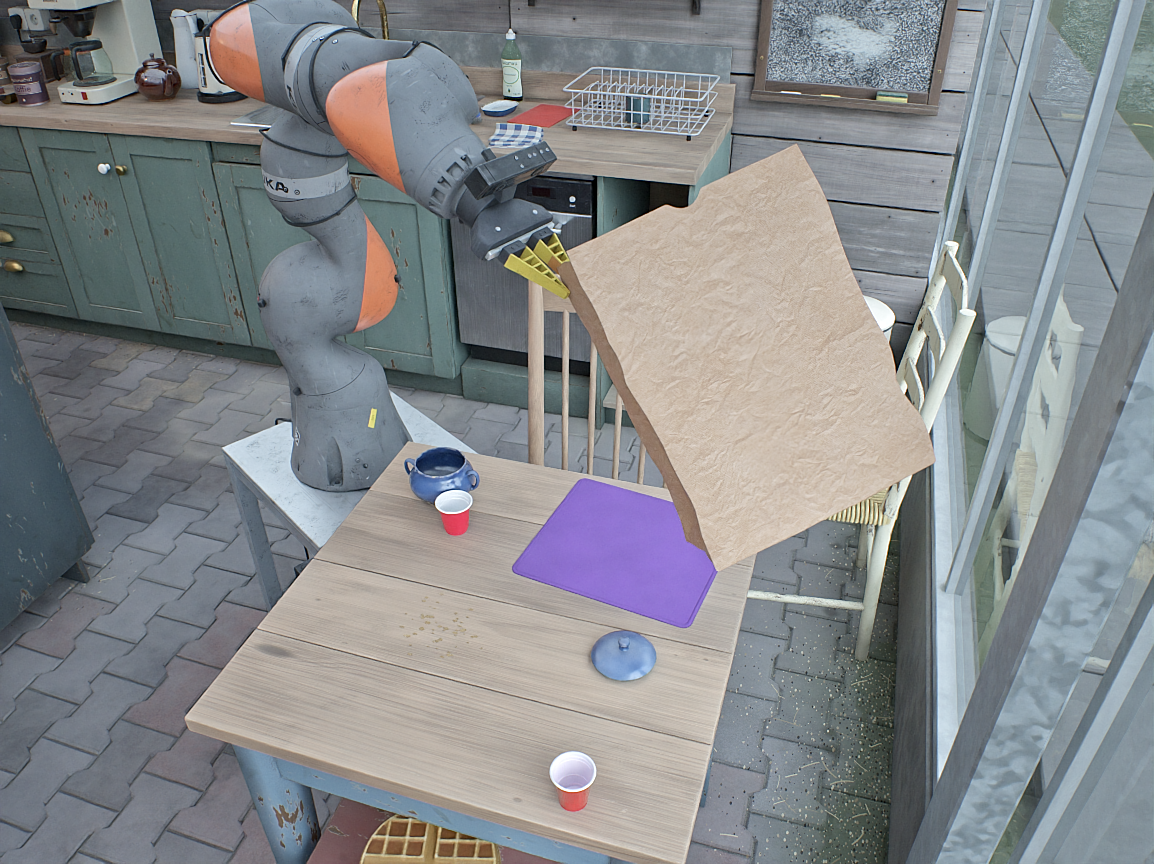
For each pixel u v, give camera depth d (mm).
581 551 1368
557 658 1196
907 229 2915
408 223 2775
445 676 1171
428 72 1009
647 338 882
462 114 1037
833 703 2054
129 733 1982
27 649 2184
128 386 3223
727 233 880
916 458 916
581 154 2509
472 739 1089
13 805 1825
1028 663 845
